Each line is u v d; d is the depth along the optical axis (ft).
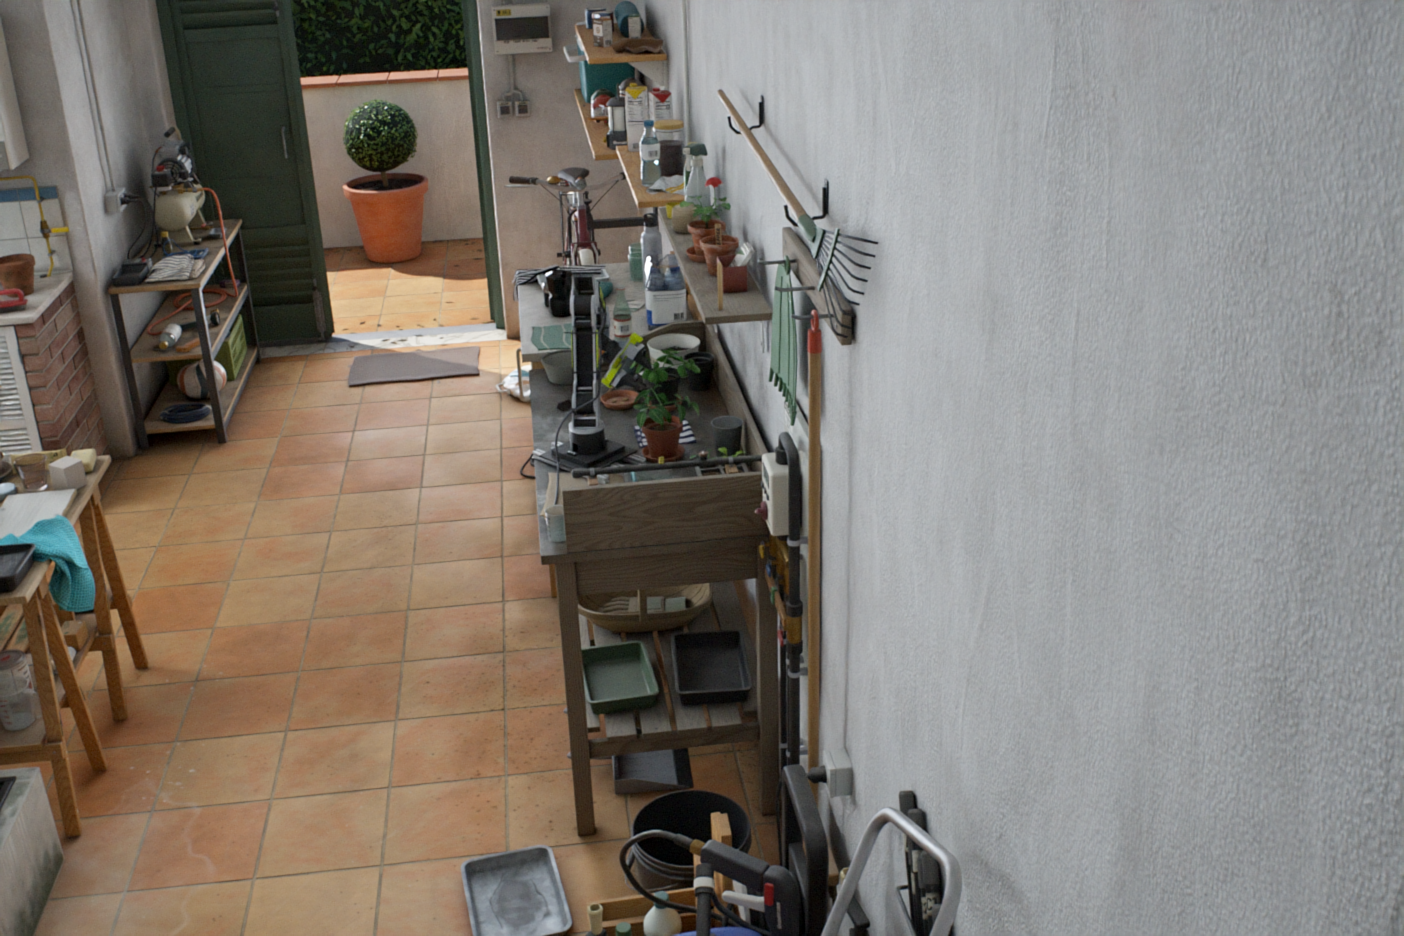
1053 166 4.916
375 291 26.452
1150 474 4.407
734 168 12.535
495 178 22.667
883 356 7.715
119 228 19.889
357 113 27.140
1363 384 3.167
